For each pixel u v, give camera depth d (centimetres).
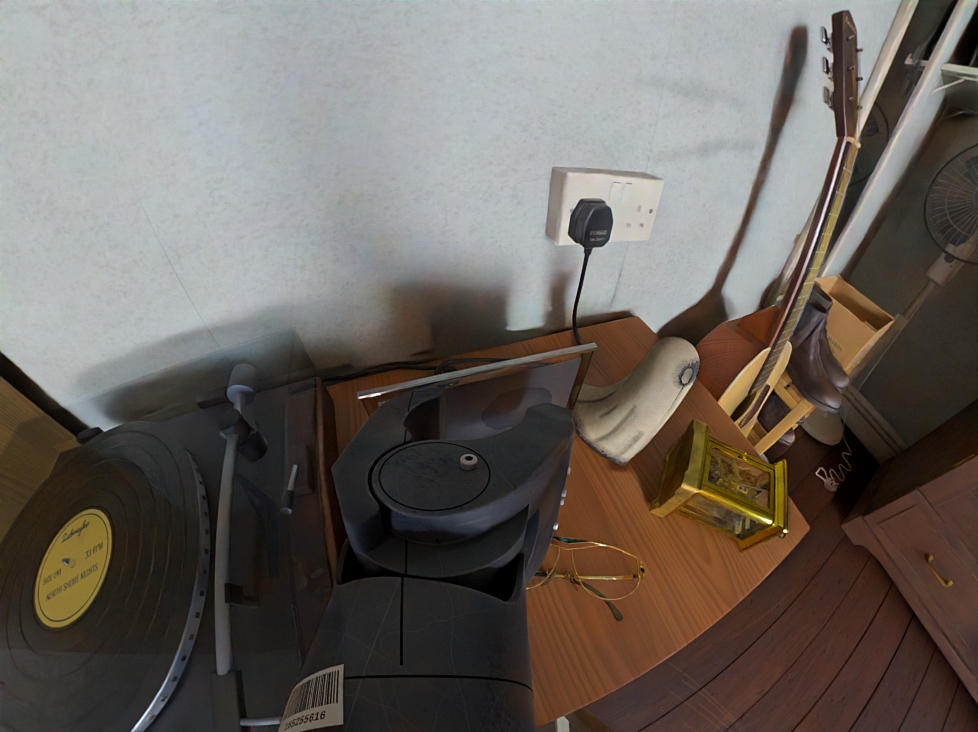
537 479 10.6
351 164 24.1
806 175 39.7
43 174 11.2
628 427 26.7
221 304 28.1
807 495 79.3
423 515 8.3
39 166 10.7
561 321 47.9
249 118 17.8
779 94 26.7
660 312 54.9
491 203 31.4
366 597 6.6
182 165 17.6
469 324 42.6
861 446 89.5
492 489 9.5
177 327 27.2
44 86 7.8
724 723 39.4
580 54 21.5
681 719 42.7
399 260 32.9
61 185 12.6
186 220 20.9
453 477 10.1
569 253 39.3
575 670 17.6
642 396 24.0
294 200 24.4
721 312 63.5
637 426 25.8
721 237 45.5
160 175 17.1
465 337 44.0
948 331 51.6
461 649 5.5
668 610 20.1
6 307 14.5
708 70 23.8
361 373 39.6
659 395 22.5
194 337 29.0
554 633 19.9
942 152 38.5
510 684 5.2
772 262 56.8
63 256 15.9
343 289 32.9
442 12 16.6
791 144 33.7
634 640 18.8
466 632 6.0
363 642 5.3
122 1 7.5
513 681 5.4
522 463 10.9
